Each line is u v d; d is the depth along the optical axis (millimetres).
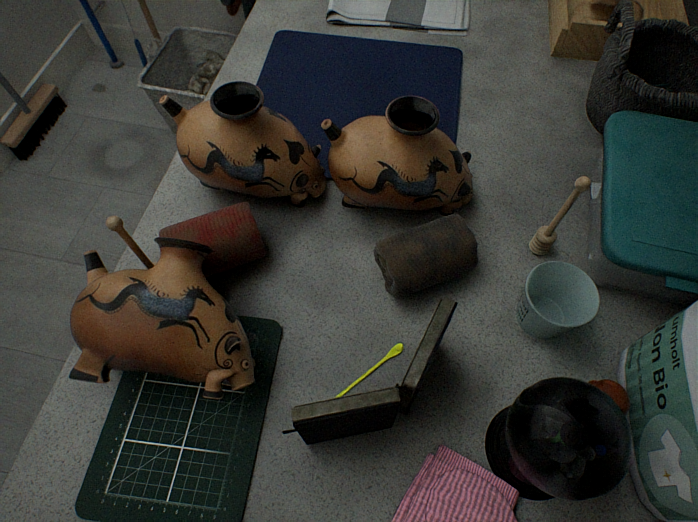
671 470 323
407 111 422
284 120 458
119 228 367
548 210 503
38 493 371
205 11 1739
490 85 594
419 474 376
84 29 1911
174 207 502
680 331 334
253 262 471
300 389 411
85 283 1457
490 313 446
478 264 471
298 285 459
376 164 427
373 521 363
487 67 610
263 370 416
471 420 399
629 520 364
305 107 568
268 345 427
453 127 554
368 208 503
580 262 472
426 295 454
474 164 532
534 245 471
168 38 1654
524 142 549
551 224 441
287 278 463
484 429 395
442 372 419
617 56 466
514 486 368
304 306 448
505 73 605
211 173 451
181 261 375
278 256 474
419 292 456
